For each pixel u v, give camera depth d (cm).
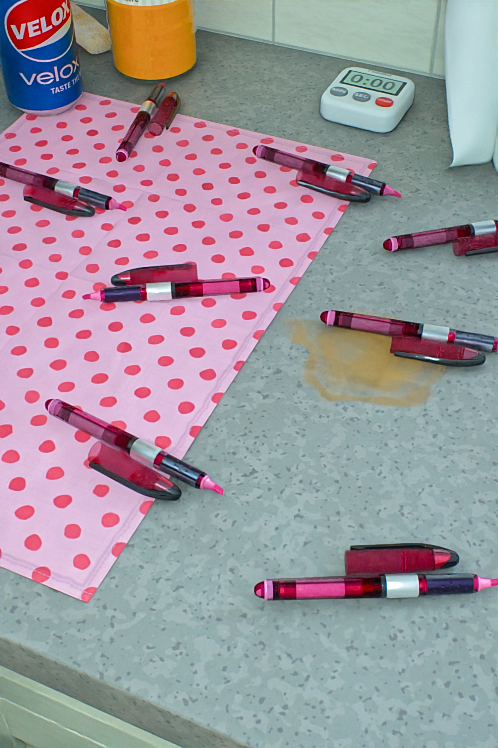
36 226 73.1
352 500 55.2
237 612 50.3
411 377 61.7
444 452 57.5
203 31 94.3
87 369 62.6
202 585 51.5
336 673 47.9
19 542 53.4
